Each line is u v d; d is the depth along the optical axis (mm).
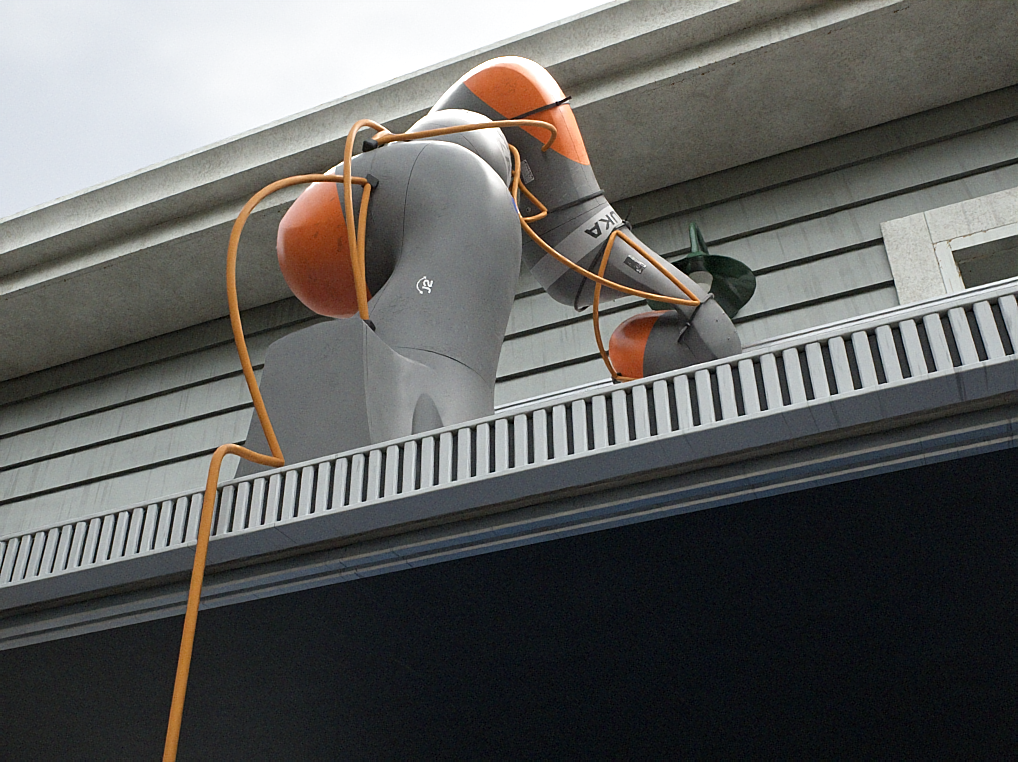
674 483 647
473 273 982
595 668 982
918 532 760
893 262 2291
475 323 970
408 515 692
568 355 2526
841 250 2382
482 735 1149
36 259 2983
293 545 726
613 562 798
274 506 715
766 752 1208
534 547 776
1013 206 2245
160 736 1144
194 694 1034
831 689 1034
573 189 1406
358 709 1075
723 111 2471
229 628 899
